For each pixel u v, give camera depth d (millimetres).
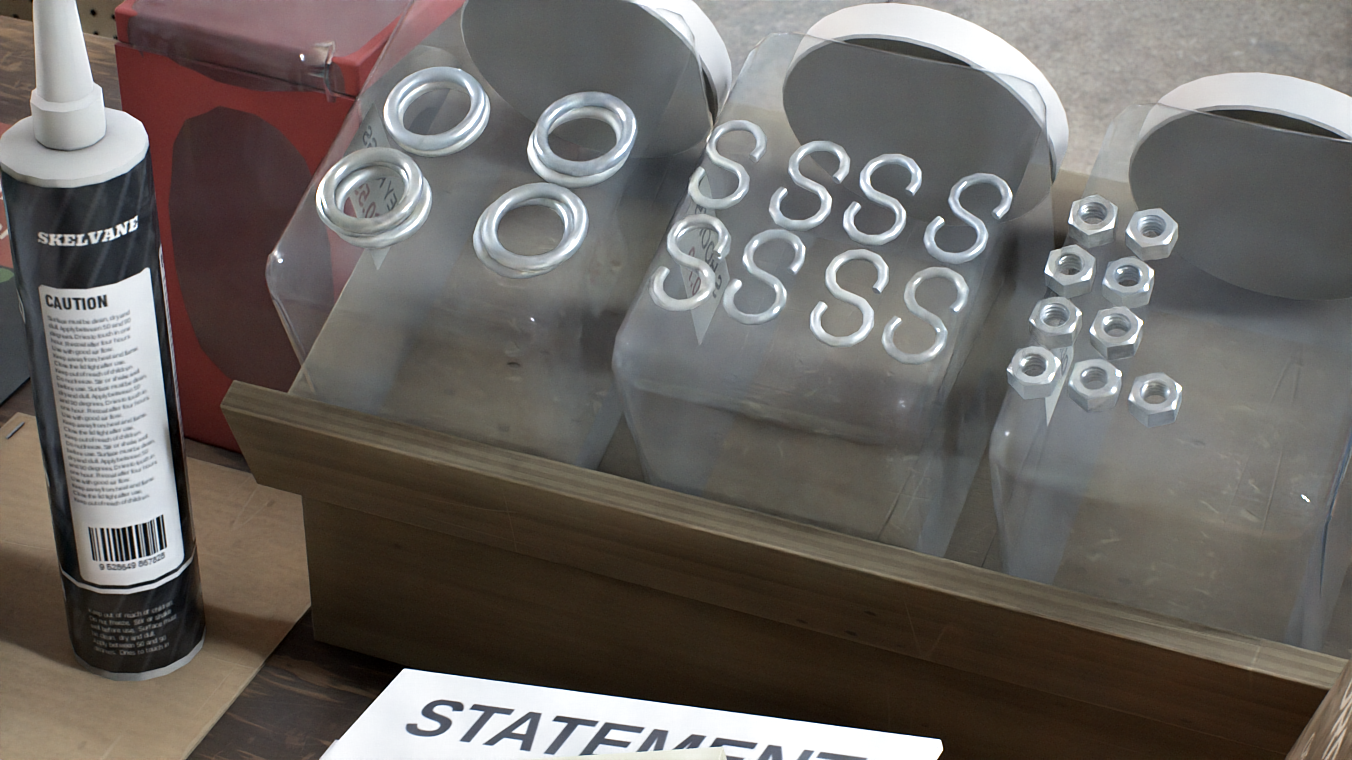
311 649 1090
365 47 1069
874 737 867
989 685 974
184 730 1050
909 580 923
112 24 3099
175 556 1053
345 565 1066
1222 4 3595
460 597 1051
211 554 1135
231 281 1142
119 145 965
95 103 958
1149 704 930
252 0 1100
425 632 1068
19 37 1494
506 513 988
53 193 955
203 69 1090
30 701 1063
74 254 968
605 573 998
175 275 1153
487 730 914
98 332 986
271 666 1082
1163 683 915
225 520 1154
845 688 1001
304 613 1106
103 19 3100
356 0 1100
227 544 1141
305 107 1078
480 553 1036
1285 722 906
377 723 931
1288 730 910
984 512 978
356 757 917
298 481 1028
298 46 1069
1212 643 894
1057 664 931
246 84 1085
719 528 945
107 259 972
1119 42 3512
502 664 1061
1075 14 3572
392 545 1051
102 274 975
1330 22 3555
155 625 1061
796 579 949
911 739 863
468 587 1047
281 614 1105
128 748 1042
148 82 1105
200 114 1102
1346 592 941
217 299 1150
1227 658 891
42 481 1175
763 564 949
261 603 1110
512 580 1036
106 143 966
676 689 1033
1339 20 3560
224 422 1185
